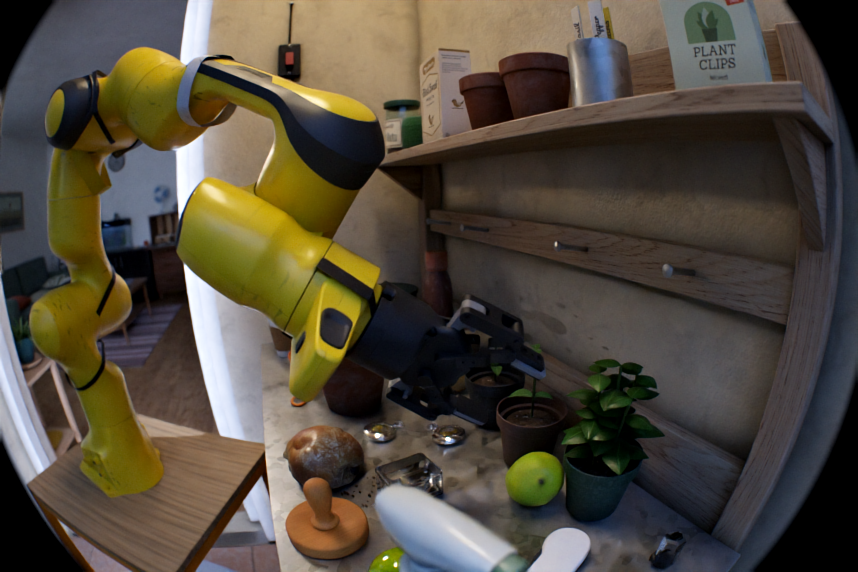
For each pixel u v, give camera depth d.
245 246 0.295
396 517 0.162
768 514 0.238
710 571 0.225
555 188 0.602
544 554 0.307
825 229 0.184
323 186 0.347
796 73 0.180
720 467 0.298
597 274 0.536
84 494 0.466
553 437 0.456
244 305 0.319
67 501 0.425
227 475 0.638
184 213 0.292
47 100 2.409
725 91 0.173
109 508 0.459
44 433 0.990
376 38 0.984
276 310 0.311
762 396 0.284
